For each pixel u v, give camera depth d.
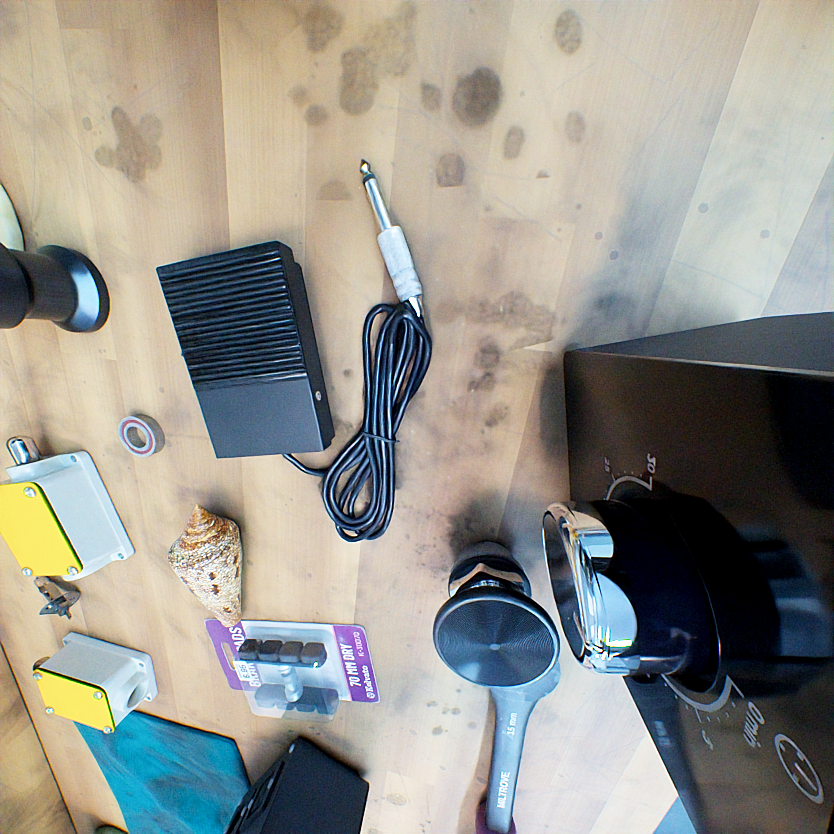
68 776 0.381
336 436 0.183
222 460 0.202
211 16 0.134
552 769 0.234
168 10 0.136
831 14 0.105
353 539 0.193
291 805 0.231
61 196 0.169
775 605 0.052
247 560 0.224
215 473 0.206
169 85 0.145
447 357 0.159
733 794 0.068
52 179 0.167
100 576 0.258
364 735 0.260
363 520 0.187
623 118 0.121
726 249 0.128
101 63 0.147
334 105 0.136
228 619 0.223
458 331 0.155
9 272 0.142
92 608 0.273
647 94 0.118
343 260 0.154
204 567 0.185
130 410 0.203
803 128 0.114
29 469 0.202
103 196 0.165
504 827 0.233
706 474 0.063
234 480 0.205
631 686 0.117
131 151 0.156
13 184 0.172
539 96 0.124
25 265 0.152
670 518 0.078
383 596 0.213
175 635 0.264
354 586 0.214
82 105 0.154
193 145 0.150
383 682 0.237
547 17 0.117
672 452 0.073
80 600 0.272
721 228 0.126
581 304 0.142
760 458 0.051
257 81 0.138
